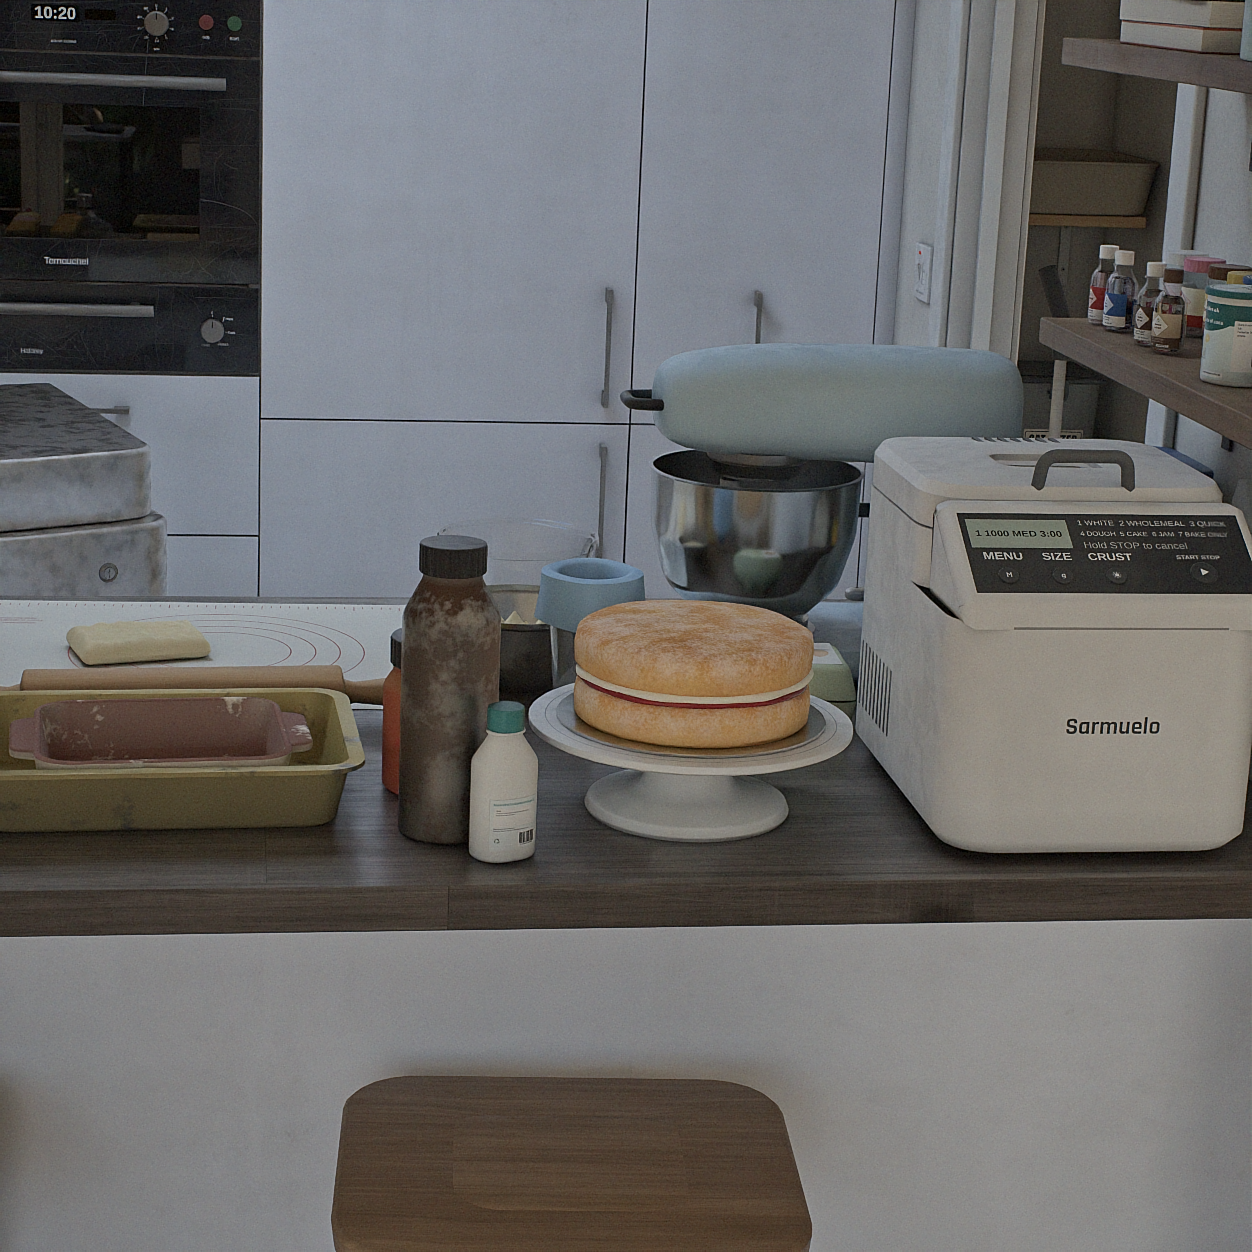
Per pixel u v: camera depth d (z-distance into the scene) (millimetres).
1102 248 2780
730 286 4209
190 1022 2328
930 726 2142
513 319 4171
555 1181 2095
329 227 4092
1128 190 4569
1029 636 2070
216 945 2313
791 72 4135
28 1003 2301
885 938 2406
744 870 2082
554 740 2128
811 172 4181
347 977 2338
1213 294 2412
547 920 2039
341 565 4232
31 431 3431
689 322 4214
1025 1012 2446
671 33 4092
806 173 4180
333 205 4084
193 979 2318
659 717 2105
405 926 2023
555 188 4127
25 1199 2348
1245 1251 2547
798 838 2163
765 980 2399
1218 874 2120
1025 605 2063
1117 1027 2464
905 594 2223
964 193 3891
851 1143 2455
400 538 4235
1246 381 2414
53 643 2649
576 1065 2393
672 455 2716
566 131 4107
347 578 4239
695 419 2575
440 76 4057
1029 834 2113
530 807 2074
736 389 2569
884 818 2223
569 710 2200
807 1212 2069
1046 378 4705
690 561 2602
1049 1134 2483
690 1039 2403
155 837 2100
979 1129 2471
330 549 4223
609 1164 2128
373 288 4126
